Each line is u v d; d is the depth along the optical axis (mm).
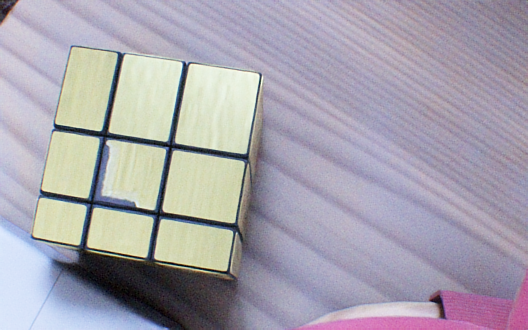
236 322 253
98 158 205
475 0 275
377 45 271
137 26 272
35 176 261
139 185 203
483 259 257
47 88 267
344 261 257
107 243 200
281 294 255
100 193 203
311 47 271
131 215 202
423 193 261
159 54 270
